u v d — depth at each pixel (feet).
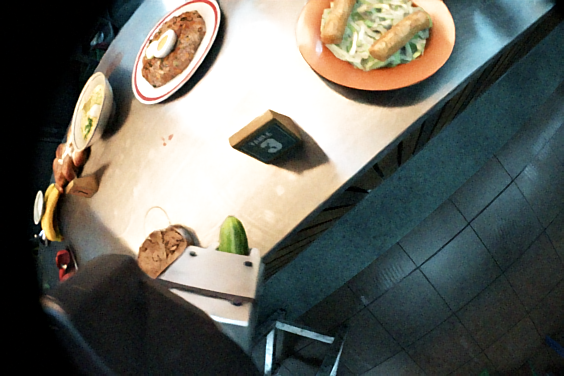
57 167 1.413
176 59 1.146
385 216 3.983
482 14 0.906
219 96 1.215
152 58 1.181
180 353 0.212
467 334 3.762
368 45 0.991
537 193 3.416
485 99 3.530
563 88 3.117
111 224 1.475
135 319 0.217
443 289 3.835
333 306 4.225
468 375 3.761
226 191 1.223
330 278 4.211
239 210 1.212
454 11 0.939
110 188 1.463
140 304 0.241
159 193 1.331
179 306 0.276
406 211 3.912
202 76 1.238
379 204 3.994
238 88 1.189
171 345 0.209
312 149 1.123
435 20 0.919
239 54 1.183
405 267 3.952
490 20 0.900
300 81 1.120
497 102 3.485
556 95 3.178
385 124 1.053
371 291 4.081
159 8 1.341
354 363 4.200
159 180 1.327
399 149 2.042
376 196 3.997
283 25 1.125
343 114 1.087
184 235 1.251
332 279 4.205
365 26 0.968
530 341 3.481
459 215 3.740
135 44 1.397
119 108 1.427
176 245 1.257
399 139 1.087
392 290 4.009
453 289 3.800
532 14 0.828
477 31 0.925
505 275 3.597
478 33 0.925
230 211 1.223
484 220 3.653
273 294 4.444
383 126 1.055
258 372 0.324
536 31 1.536
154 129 1.330
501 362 3.616
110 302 0.195
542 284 3.431
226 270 0.565
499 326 3.630
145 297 0.249
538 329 3.444
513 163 3.494
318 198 1.128
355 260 4.112
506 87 3.421
